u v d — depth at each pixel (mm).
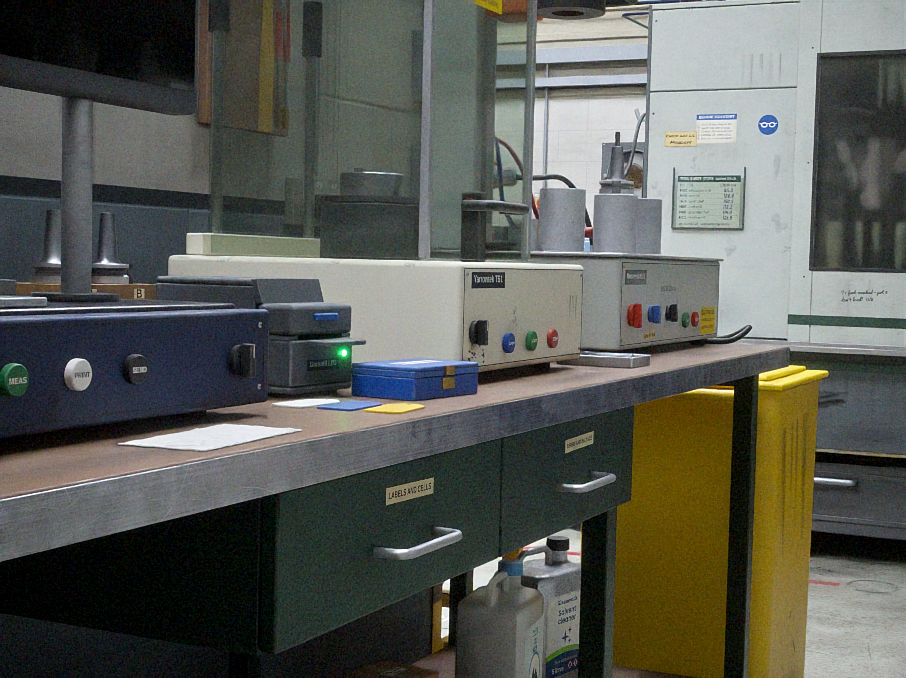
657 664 3078
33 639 1987
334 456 1222
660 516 3059
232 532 1191
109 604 1251
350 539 1283
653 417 3054
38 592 1285
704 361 2287
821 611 4402
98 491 945
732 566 2804
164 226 2210
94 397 1125
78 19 1264
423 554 1339
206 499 1056
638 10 10089
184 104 1409
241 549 1188
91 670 2102
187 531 1211
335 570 1261
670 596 3058
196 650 2338
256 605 1183
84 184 1300
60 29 1244
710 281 2740
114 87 1313
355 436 1254
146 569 1231
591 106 10241
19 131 1917
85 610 1263
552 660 2730
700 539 3023
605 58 10102
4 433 1037
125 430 1205
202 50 2254
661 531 3059
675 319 2489
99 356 1128
